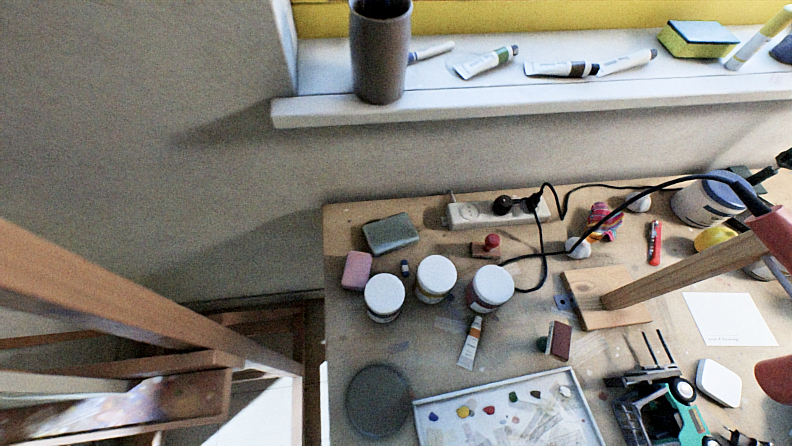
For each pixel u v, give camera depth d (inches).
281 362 34.89
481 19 22.22
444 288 21.59
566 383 21.87
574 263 26.71
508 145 25.53
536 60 21.64
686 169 32.39
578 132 25.19
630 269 26.65
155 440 29.52
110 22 14.41
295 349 47.14
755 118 26.43
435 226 27.93
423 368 22.25
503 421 20.61
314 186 27.12
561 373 22.17
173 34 15.18
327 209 28.34
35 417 18.04
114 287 12.15
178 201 26.60
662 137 27.14
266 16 14.99
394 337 23.20
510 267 26.30
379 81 17.31
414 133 23.02
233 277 42.62
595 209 28.19
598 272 25.63
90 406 18.39
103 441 41.32
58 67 15.86
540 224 28.47
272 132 21.28
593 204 29.79
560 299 25.04
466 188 30.38
